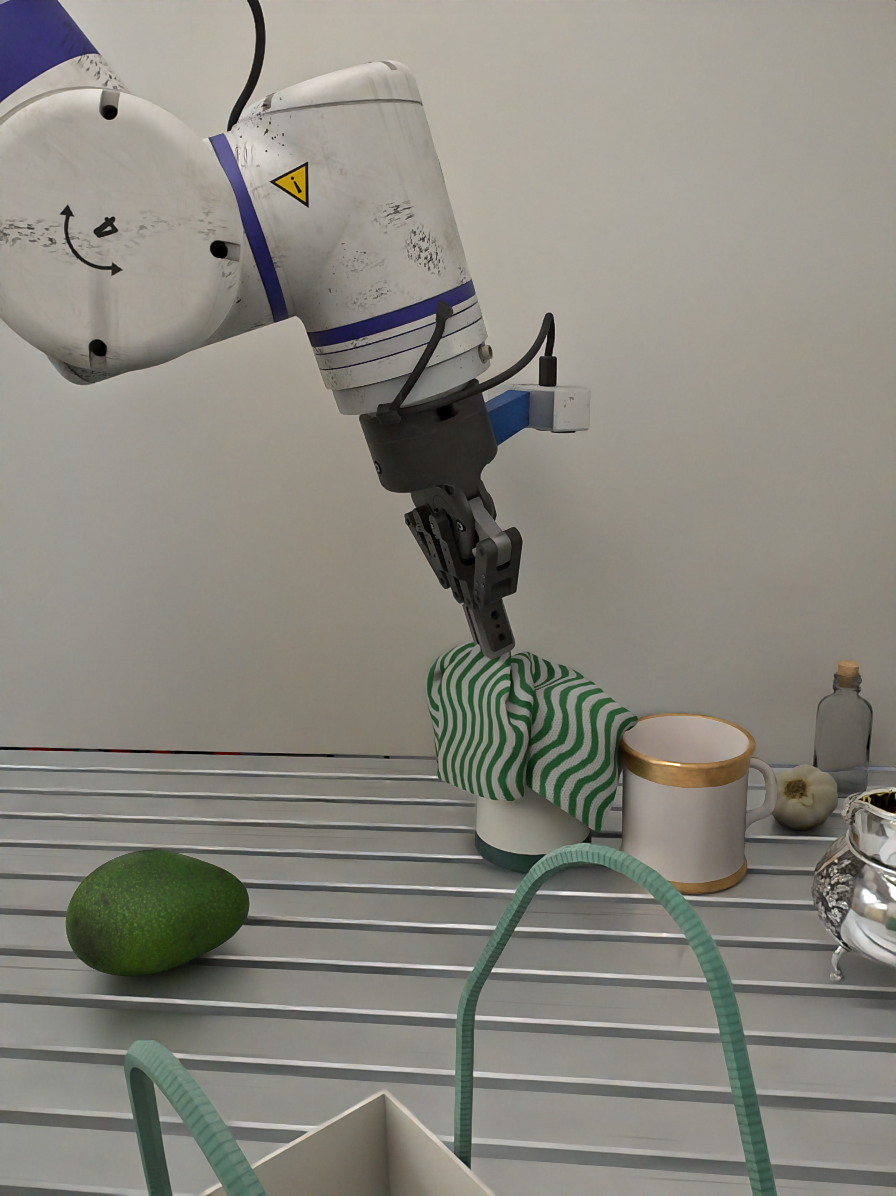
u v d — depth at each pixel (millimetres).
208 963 602
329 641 849
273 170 517
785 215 723
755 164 717
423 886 667
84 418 825
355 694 859
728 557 791
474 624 657
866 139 704
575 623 819
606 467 784
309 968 594
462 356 570
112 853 721
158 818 774
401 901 650
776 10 691
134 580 856
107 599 864
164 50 745
